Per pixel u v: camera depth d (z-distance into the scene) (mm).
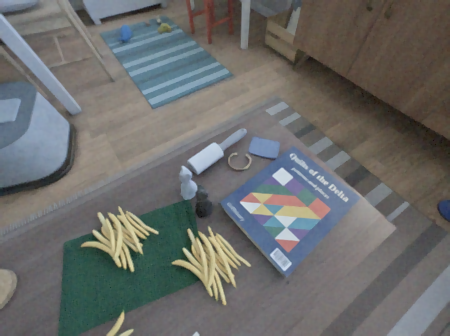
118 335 447
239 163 675
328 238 548
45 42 1879
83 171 1173
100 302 475
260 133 741
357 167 1168
